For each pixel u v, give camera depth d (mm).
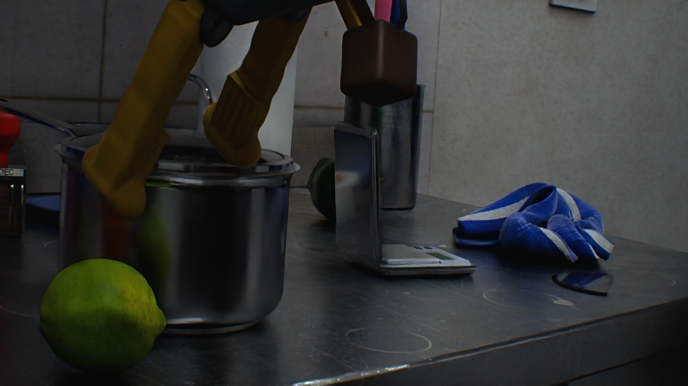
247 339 700
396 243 1097
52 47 1218
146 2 1299
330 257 996
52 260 869
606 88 1998
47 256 882
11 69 1185
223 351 668
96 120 1267
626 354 865
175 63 465
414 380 684
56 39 1221
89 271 582
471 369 723
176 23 462
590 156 1980
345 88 436
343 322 766
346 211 954
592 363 829
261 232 703
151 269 672
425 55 1643
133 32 1291
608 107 2008
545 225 1111
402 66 433
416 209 1344
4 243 913
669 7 2140
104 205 679
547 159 1885
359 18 442
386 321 779
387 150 1315
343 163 953
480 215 1129
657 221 2180
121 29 1279
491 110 1764
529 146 1845
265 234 707
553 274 1000
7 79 1183
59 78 1228
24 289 766
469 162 1738
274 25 536
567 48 1898
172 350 659
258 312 709
